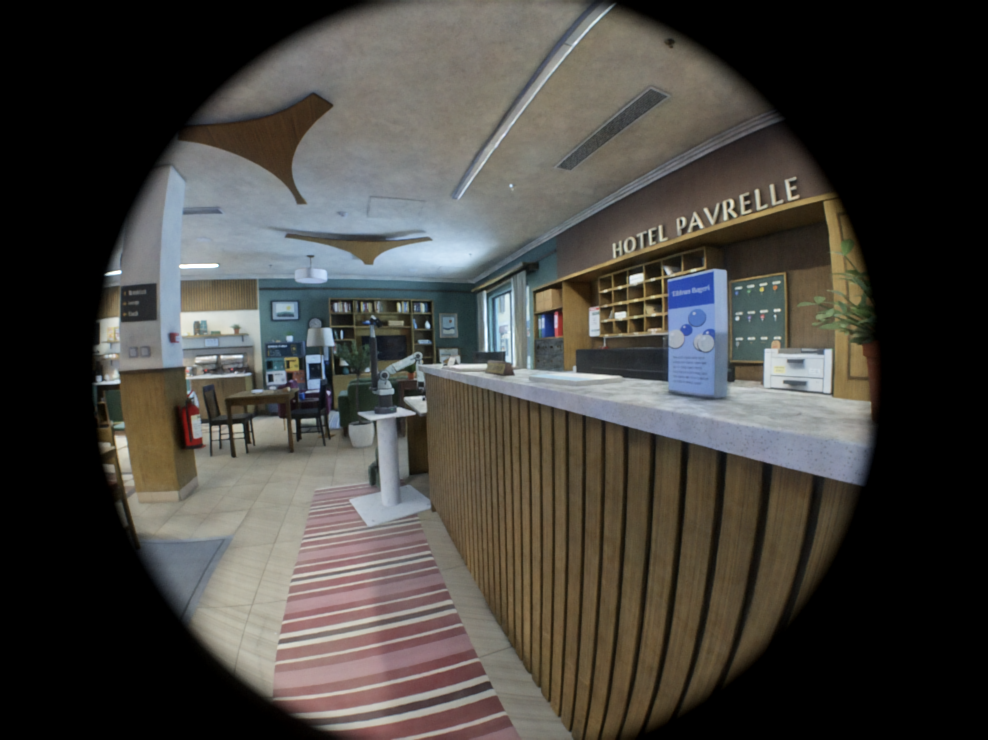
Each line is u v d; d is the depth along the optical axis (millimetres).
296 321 6939
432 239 4932
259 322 6677
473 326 8349
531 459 963
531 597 1016
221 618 1325
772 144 2082
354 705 980
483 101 2178
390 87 1983
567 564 825
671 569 520
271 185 3113
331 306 6981
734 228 2177
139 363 2395
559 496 835
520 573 1073
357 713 947
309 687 1032
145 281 2371
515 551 1101
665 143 2645
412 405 2760
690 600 481
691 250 2611
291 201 3524
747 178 2335
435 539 2126
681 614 495
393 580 1709
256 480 3132
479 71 1889
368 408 4912
